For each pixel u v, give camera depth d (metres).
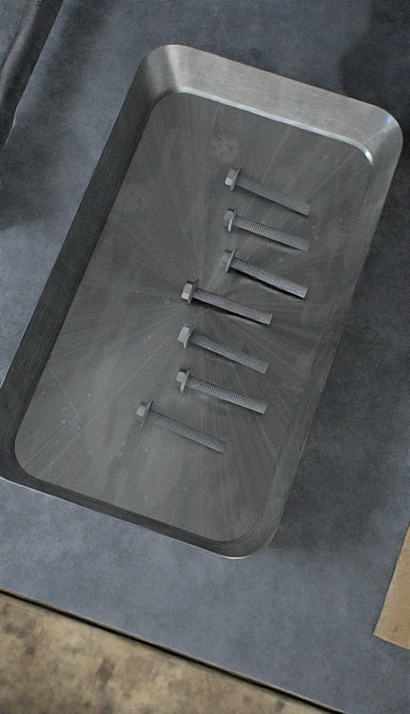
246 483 0.522
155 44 0.614
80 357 0.539
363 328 0.564
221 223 0.564
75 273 0.548
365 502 0.535
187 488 0.520
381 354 0.560
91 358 0.539
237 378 0.538
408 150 0.598
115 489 0.519
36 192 0.583
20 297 0.564
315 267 0.558
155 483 0.520
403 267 0.576
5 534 0.525
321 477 0.539
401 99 0.608
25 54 0.580
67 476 0.520
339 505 0.534
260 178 0.573
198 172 0.573
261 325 0.547
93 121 0.597
